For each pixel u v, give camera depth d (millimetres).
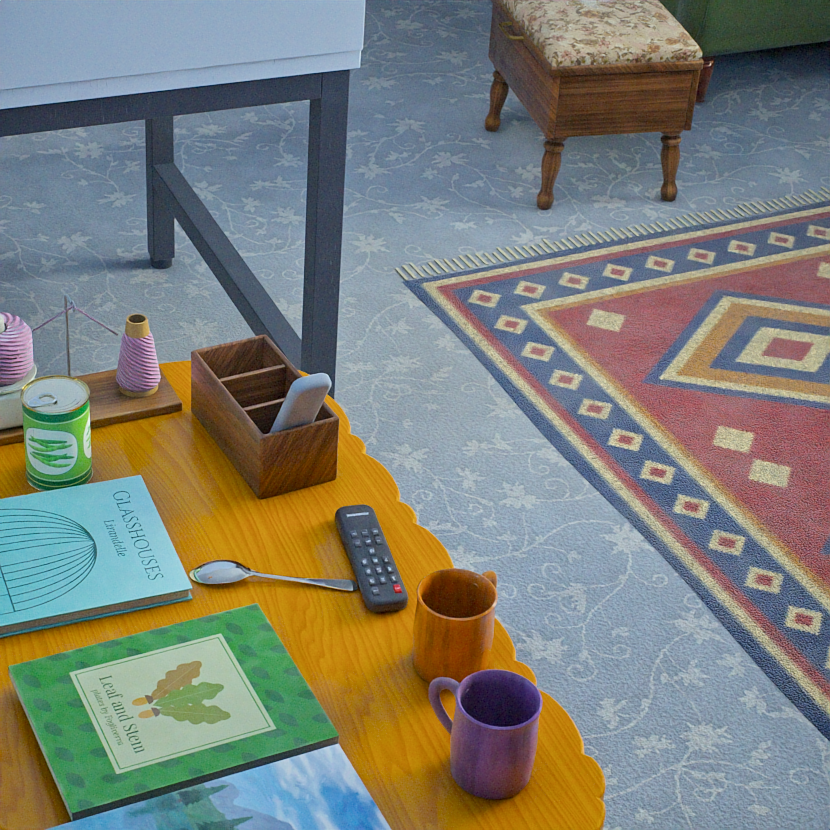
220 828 1592
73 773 1640
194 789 1628
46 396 2005
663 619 2713
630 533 2885
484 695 1712
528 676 1835
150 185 3392
